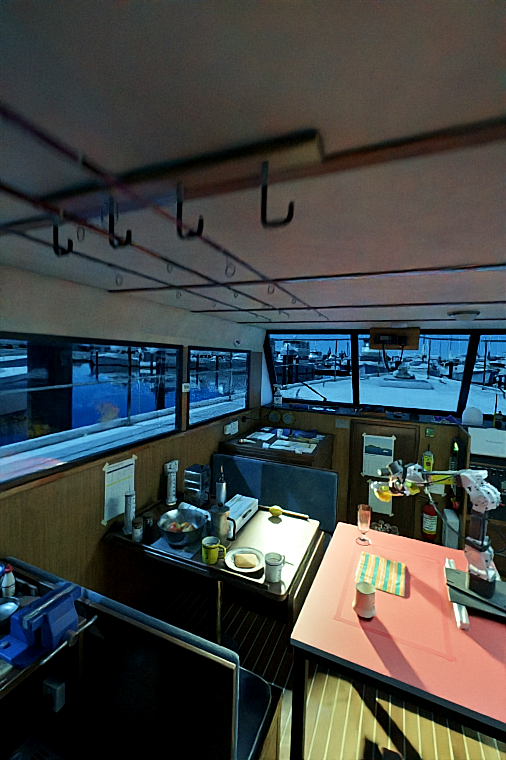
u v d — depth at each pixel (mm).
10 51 333
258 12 288
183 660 908
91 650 1052
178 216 541
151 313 1929
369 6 280
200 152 489
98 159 514
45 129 449
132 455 1916
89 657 1057
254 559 1533
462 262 980
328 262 1022
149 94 382
